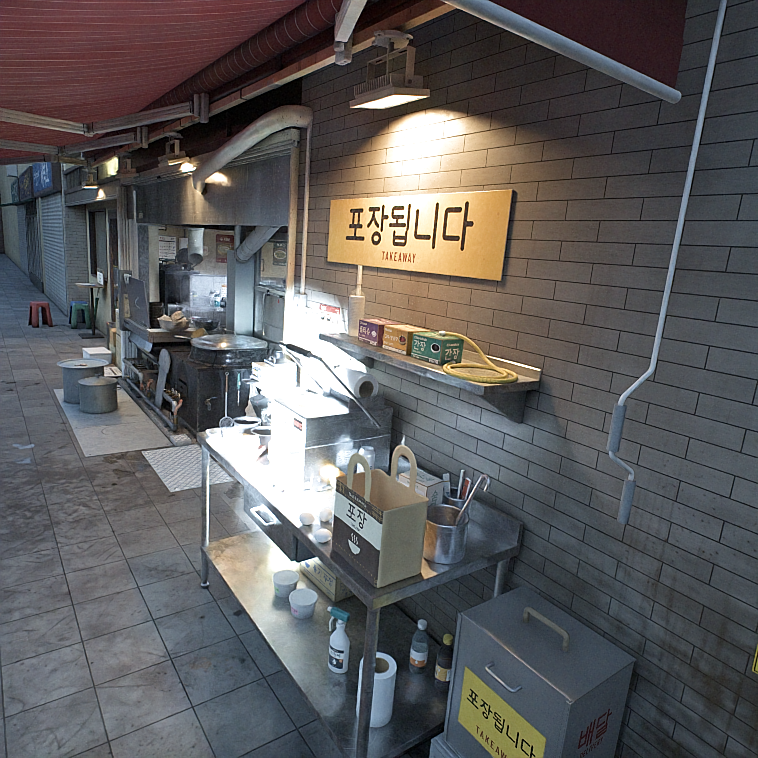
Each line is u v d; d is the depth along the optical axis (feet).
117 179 21.244
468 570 5.713
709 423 4.517
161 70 10.529
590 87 5.160
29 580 9.299
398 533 5.134
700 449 4.589
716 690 4.620
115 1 6.221
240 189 12.413
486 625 5.301
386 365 8.095
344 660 6.692
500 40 5.976
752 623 4.362
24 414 17.443
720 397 4.435
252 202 11.934
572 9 3.045
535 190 5.744
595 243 5.232
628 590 5.209
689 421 4.645
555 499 5.815
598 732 4.872
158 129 15.554
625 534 5.193
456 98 6.569
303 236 9.750
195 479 13.676
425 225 7.150
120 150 18.812
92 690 7.175
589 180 5.236
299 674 6.678
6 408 17.875
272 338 18.383
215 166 11.958
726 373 4.386
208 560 9.024
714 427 4.488
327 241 9.200
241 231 18.968
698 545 4.657
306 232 9.727
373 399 7.577
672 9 3.593
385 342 6.997
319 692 6.431
